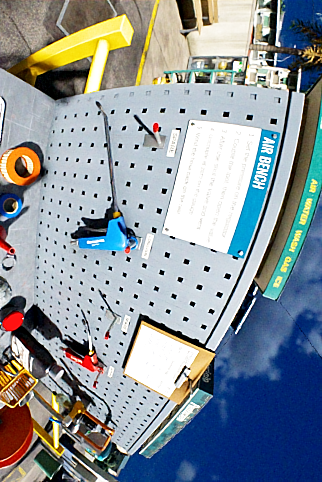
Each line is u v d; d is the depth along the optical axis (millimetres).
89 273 409
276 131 196
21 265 478
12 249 339
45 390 2309
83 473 3047
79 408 447
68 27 931
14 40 713
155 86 271
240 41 2496
